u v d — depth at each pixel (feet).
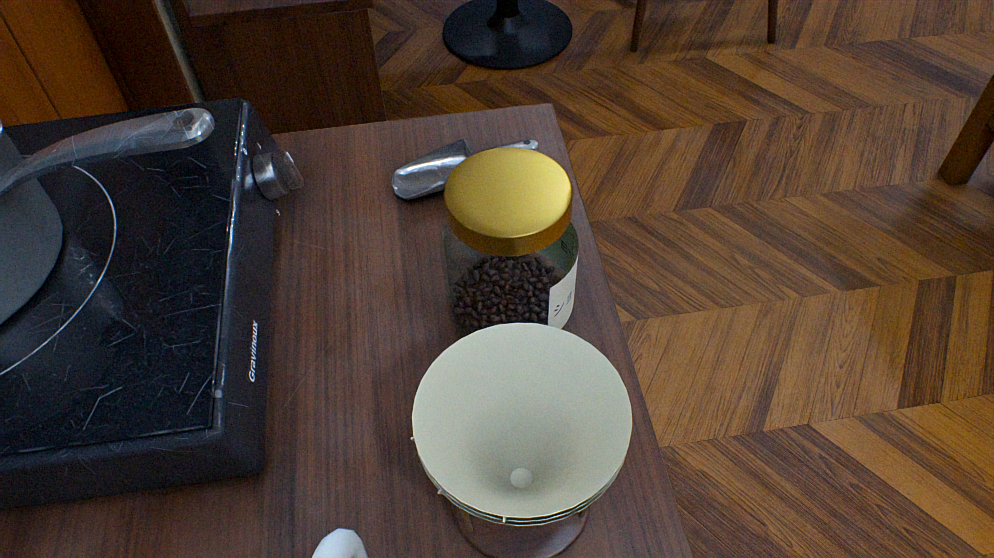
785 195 6.017
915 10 7.699
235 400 1.358
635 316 5.293
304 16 5.436
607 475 1.090
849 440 4.657
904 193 6.010
